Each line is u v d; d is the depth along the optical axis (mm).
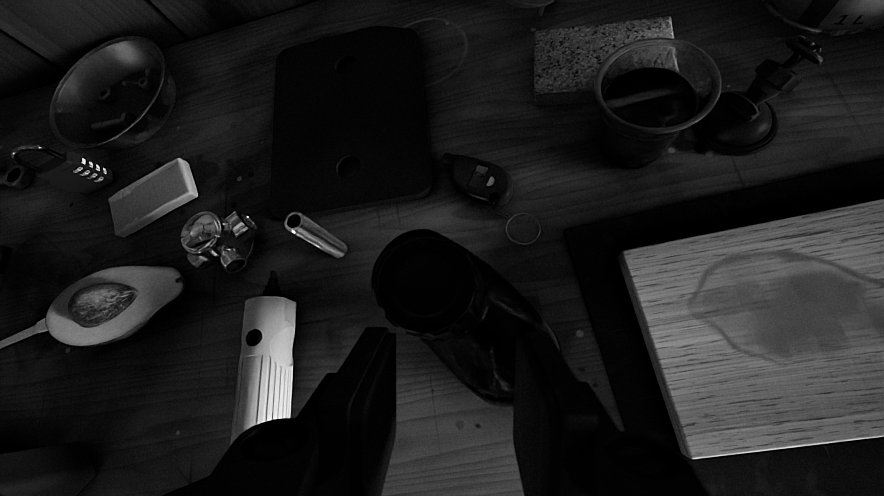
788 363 256
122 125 471
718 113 321
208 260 370
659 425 277
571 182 347
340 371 78
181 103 479
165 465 348
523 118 375
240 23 501
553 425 66
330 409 66
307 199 386
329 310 359
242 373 310
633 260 295
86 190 457
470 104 392
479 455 299
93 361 396
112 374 387
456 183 353
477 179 351
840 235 272
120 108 495
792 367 255
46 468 326
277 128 420
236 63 479
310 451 58
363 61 423
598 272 316
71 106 484
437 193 371
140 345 390
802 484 252
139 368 382
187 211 427
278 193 395
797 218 280
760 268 276
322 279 370
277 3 483
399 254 127
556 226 338
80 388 389
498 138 375
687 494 51
